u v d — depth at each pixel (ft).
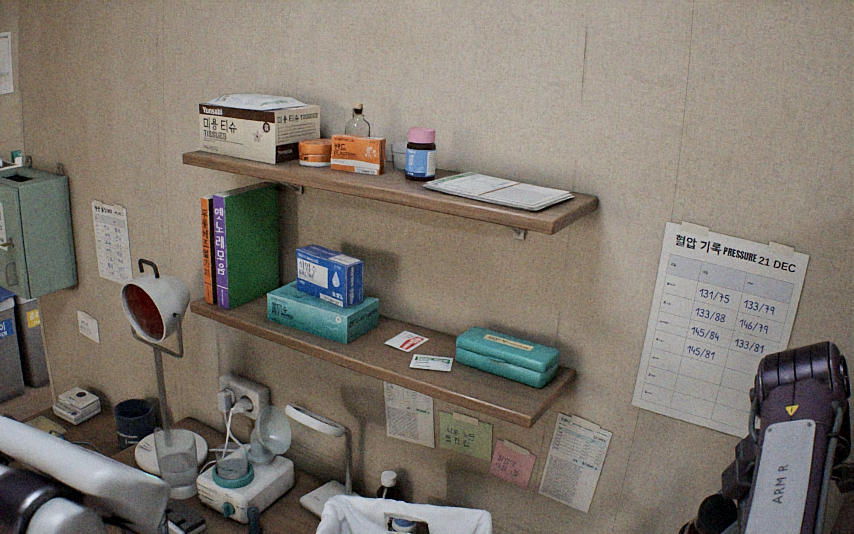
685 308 3.307
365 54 3.914
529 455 3.990
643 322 3.448
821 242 2.885
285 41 4.187
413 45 3.742
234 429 5.372
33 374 10.332
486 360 3.613
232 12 4.355
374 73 3.915
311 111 3.934
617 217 3.391
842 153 2.740
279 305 4.066
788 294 3.017
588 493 3.842
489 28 3.491
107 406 6.380
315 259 3.988
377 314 4.105
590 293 3.564
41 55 5.665
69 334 6.443
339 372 4.615
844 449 1.903
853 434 2.966
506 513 4.188
